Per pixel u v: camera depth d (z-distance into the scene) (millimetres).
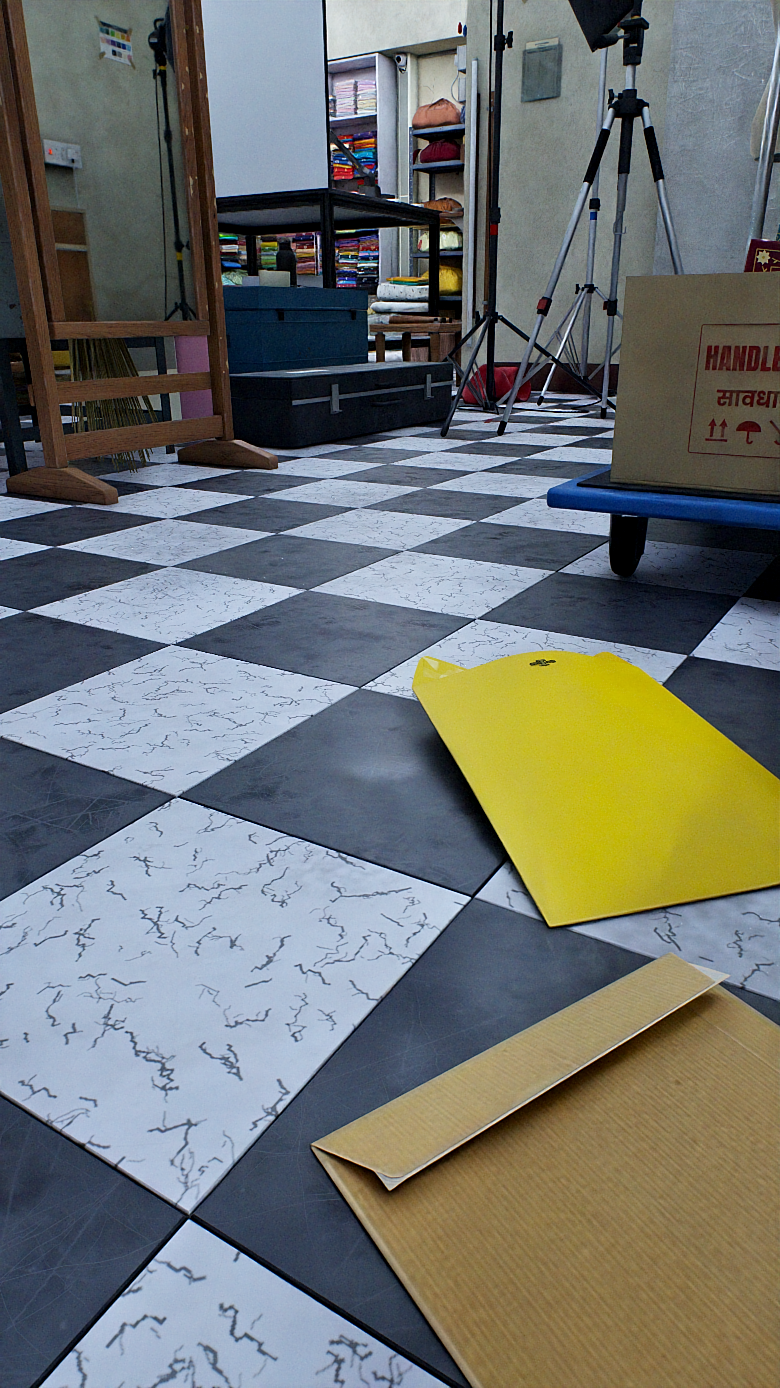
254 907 549
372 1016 462
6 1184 374
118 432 1920
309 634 1025
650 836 588
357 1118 403
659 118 3733
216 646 990
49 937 524
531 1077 409
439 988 481
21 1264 342
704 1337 312
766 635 1007
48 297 1720
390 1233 350
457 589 1189
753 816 610
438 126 7548
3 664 945
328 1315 324
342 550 1396
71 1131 399
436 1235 349
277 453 2419
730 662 931
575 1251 342
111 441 1909
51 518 1645
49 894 564
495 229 2888
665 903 543
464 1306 324
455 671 823
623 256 3980
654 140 2473
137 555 1379
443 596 1160
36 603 1148
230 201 4434
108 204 1798
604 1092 412
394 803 665
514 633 1021
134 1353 313
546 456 2319
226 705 838
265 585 1216
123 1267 341
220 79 4228
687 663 928
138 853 606
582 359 3938
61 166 1695
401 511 1674
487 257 4284
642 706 723
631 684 771
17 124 1590
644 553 1360
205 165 1974
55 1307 327
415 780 698
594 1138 389
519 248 4204
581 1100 408
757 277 991
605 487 1132
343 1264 341
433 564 1311
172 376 2060
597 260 4042
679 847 580
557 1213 356
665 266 3657
